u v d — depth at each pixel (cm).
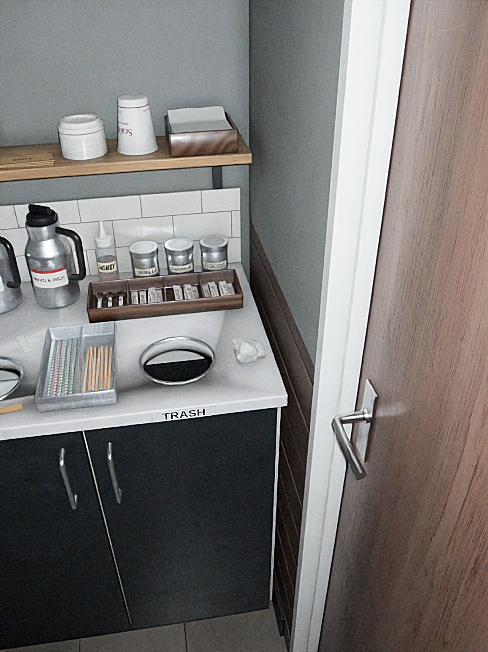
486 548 59.5
